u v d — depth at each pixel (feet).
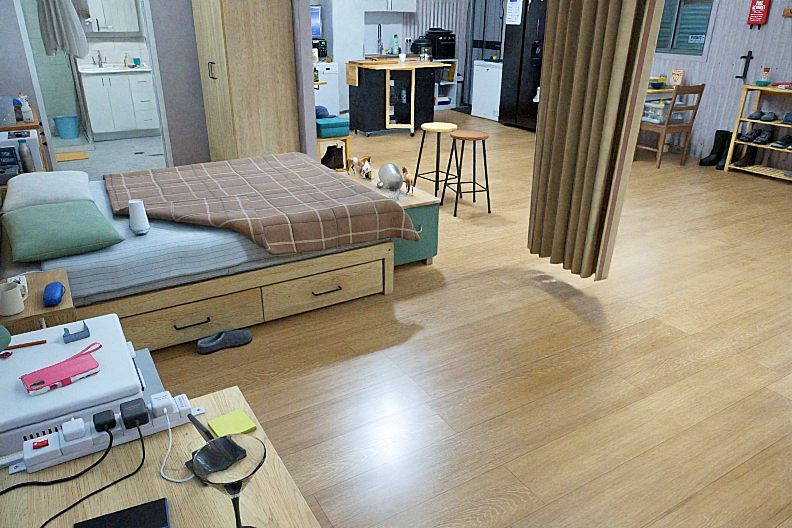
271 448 3.871
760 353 9.521
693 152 22.382
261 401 8.258
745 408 8.197
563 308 10.906
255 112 16.525
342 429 7.722
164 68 17.887
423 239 12.310
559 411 8.104
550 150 11.014
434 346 9.641
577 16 9.933
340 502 6.581
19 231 8.262
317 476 6.943
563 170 10.671
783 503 6.617
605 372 8.986
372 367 9.063
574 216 10.743
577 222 10.795
